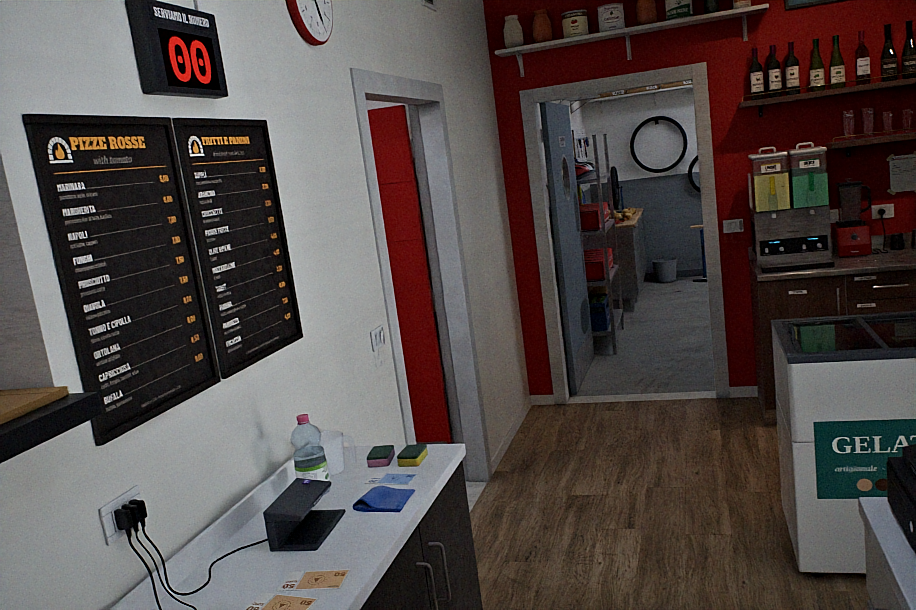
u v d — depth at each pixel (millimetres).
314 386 2516
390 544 1821
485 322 4572
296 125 2529
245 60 2261
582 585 3209
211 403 1986
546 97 5102
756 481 3930
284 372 2342
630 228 7954
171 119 1915
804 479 2927
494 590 3258
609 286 6503
